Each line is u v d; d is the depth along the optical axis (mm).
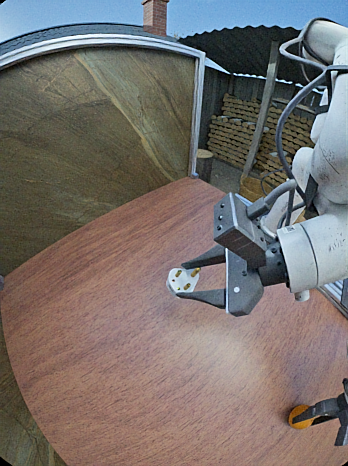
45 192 365
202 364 265
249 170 1918
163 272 430
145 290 391
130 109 393
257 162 2428
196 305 366
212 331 319
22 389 132
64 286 375
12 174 255
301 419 90
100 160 445
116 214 594
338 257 83
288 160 1721
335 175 71
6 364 153
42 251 452
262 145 2163
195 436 137
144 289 392
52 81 188
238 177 2300
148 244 496
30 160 278
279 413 146
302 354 245
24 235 370
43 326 281
